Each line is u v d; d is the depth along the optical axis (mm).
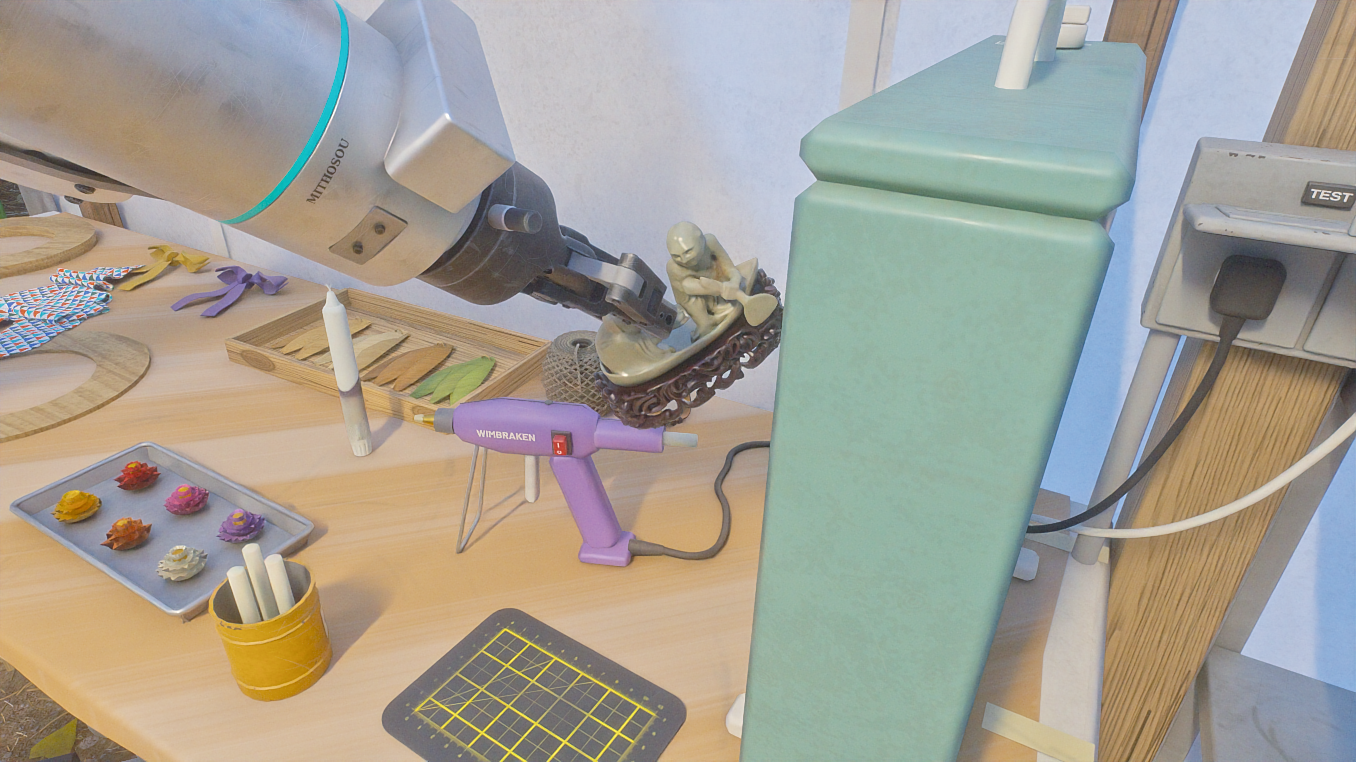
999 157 256
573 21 892
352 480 778
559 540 707
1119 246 721
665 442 624
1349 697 726
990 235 265
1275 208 510
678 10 831
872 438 320
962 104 315
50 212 1488
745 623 625
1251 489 635
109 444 824
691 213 926
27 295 1144
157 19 235
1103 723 794
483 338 1038
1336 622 771
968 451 302
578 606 637
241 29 253
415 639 604
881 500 330
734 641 609
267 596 556
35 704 1408
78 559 673
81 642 595
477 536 709
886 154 270
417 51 307
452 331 1060
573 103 937
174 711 544
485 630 610
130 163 261
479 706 549
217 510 728
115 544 671
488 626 613
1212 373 551
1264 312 515
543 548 697
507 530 717
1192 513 665
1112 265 731
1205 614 697
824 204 289
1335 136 520
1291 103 544
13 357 985
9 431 831
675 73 862
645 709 550
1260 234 439
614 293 395
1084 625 633
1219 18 621
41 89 230
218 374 959
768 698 417
